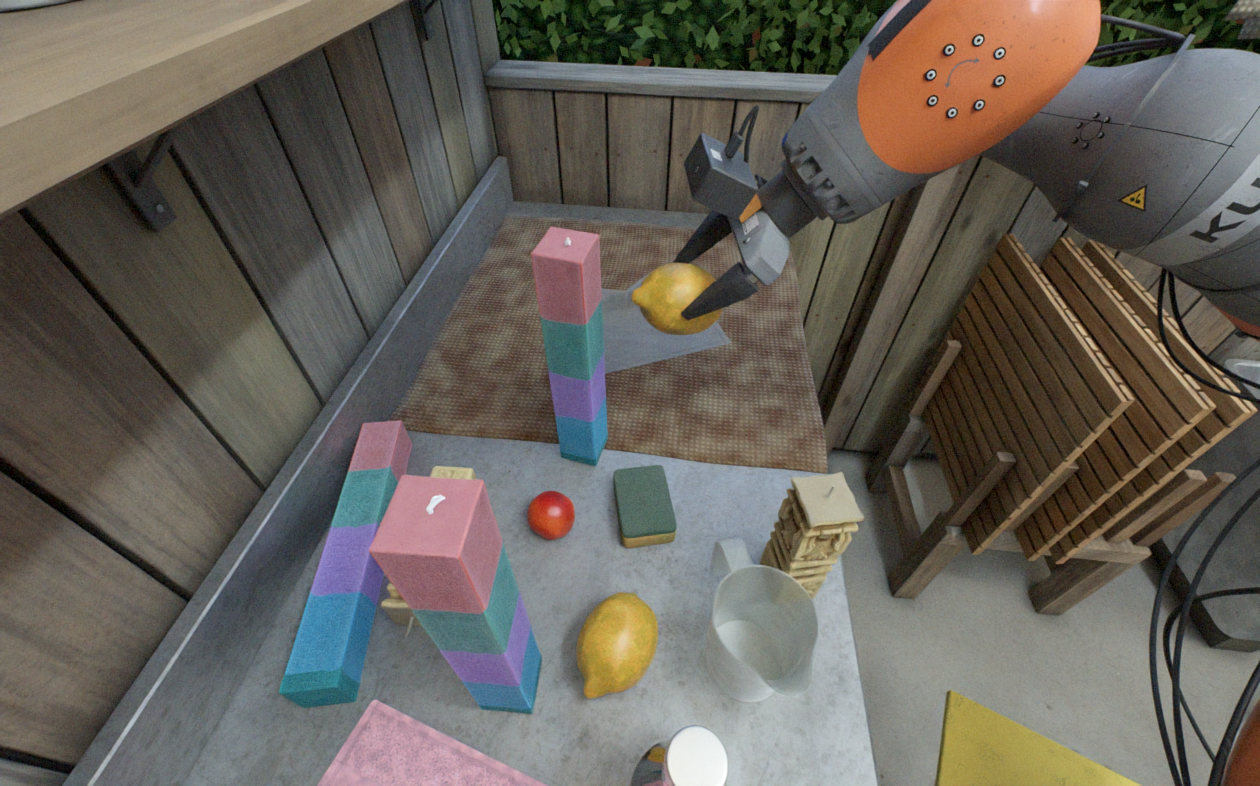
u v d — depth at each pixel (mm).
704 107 1080
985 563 1537
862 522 1625
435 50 879
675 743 276
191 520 499
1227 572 1265
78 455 398
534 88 1085
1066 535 1135
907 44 367
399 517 302
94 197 393
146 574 460
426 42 848
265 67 255
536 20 1703
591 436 672
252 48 247
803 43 1693
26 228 354
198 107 222
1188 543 1365
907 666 1344
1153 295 1262
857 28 1666
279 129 563
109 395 416
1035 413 1009
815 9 1731
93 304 399
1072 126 418
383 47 736
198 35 222
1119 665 1351
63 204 374
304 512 605
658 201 1235
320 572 560
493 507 675
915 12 366
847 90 402
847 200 429
